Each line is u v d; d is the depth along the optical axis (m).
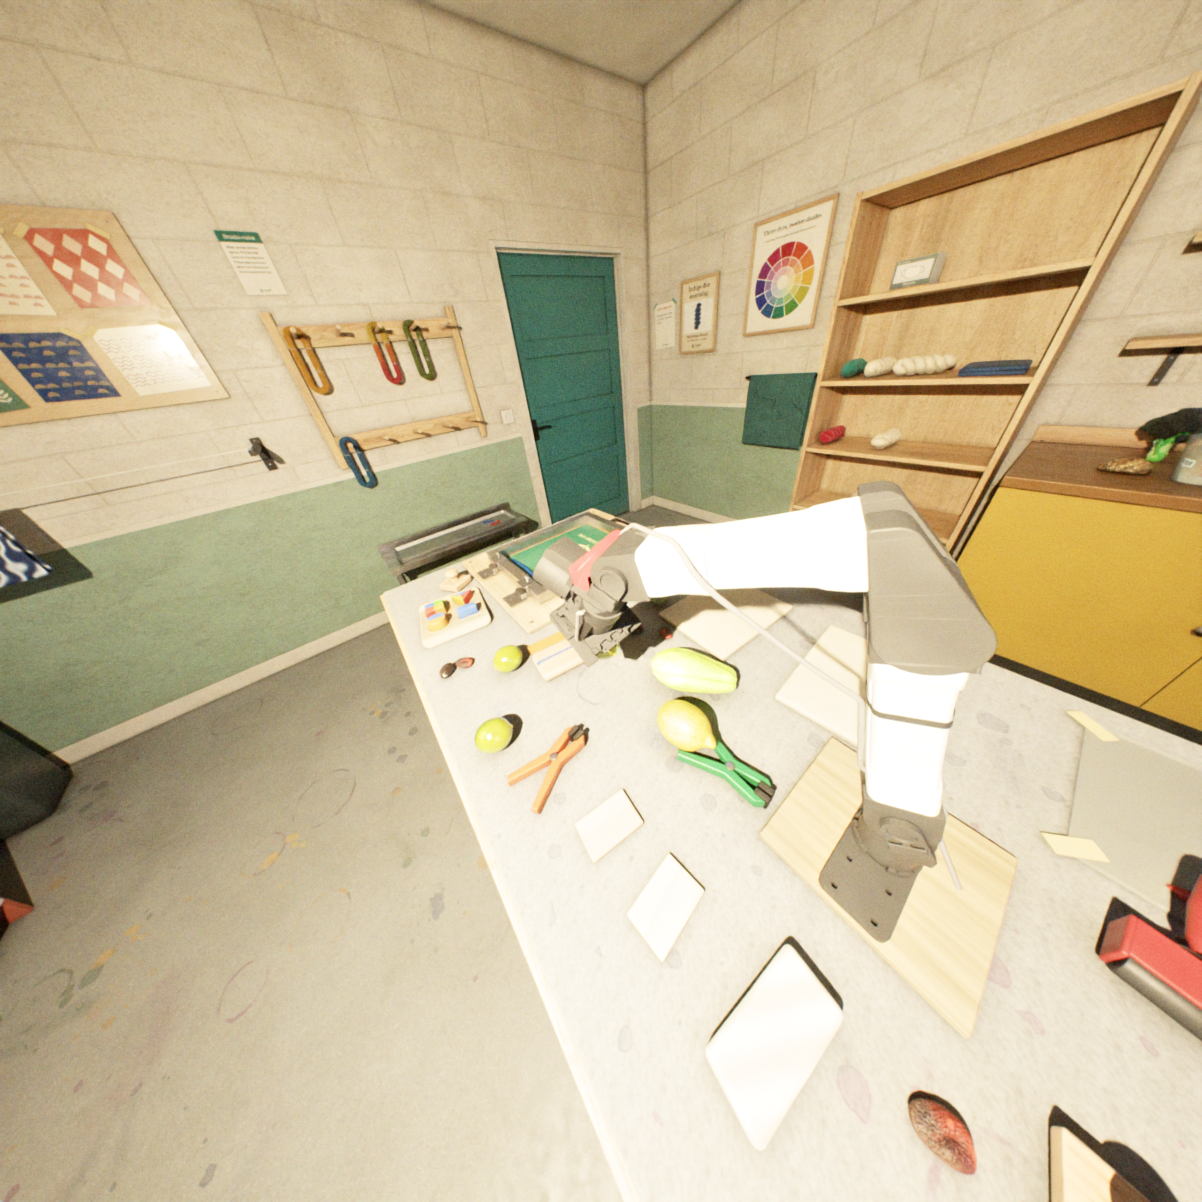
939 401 1.729
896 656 0.247
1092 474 1.208
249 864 1.265
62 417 1.345
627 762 0.563
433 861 1.210
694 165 2.134
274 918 1.127
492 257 2.018
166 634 1.766
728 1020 0.329
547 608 0.917
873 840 0.401
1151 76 1.081
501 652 0.732
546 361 2.532
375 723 1.728
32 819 1.470
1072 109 1.194
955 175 1.297
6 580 1.236
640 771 0.549
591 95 2.019
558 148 2.017
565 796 0.530
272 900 1.167
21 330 1.231
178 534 1.660
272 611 2.005
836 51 1.533
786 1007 0.329
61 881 1.287
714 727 0.597
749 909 0.403
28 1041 0.960
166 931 1.129
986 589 1.476
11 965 1.100
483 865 1.185
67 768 1.705
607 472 3.290
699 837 0.467
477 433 2.337
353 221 1.630
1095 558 1.214
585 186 2.178
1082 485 1.151
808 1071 0.301
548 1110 0.784
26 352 1.250
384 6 1.456
